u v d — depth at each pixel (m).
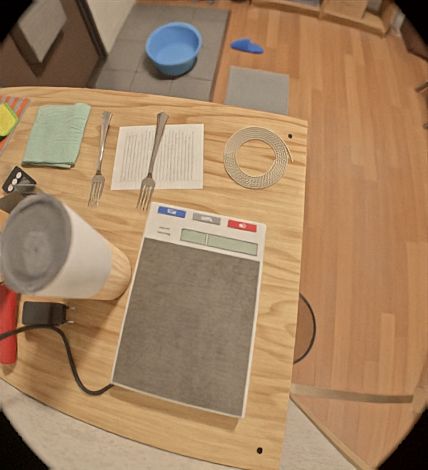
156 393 0.307
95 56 1.646
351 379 1.071
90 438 0.293
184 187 0.429
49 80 1.266
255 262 0.354
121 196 0.427
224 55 1.664
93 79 1.629
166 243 0.365
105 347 0.356
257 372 0.343
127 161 0.447
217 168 0.439
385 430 0.987
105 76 1.637
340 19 1.747
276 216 0.411
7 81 0.980
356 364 1.090
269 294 0.375
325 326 1.146
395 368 1.073
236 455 0.311
